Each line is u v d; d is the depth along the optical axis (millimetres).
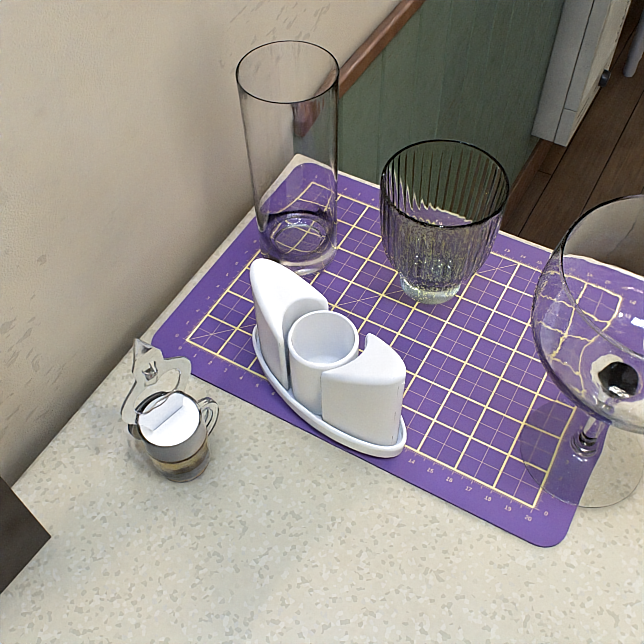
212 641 417
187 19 464
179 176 524
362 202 612
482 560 440
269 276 459
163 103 476
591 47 1496
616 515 455
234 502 464
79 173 433
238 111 560
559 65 1558
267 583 435
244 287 562
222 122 546
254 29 535
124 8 412
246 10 517
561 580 432
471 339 530
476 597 428
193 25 472
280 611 425
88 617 425
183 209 546
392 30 728
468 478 468
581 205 1891
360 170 831
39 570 442
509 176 1683
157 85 464
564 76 1570
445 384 509
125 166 467
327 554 444
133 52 433
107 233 478
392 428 453
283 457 482
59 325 471
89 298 488
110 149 448
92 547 449
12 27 352
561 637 414
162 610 427
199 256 593
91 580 438
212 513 460
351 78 687
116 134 448
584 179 1946
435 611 424
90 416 502
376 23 718
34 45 368
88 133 426
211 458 482
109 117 436
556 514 453
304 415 483
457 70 1008
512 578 434
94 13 394
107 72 420
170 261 558
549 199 1905
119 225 485
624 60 2241
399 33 774
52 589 435
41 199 414
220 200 588
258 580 436
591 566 437
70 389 509
